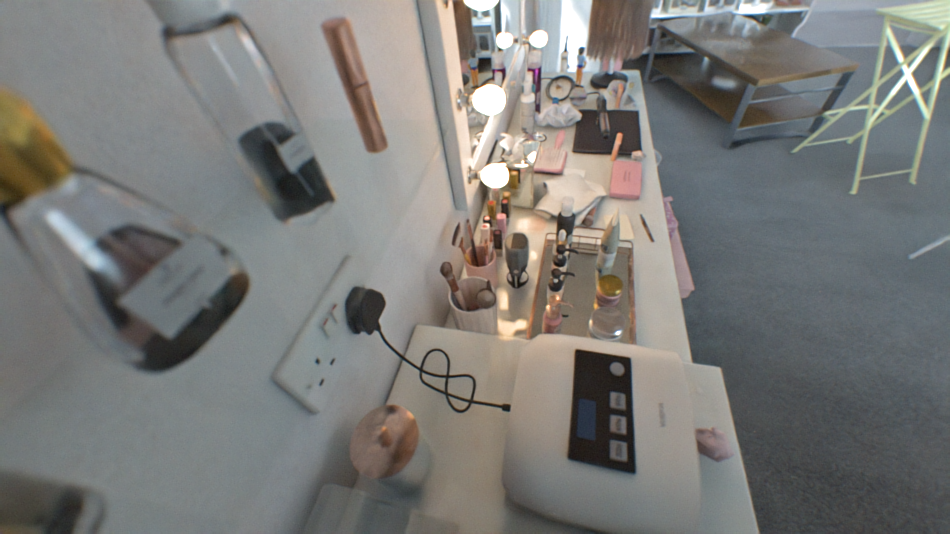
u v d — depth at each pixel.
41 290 0.162
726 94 2.520
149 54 0.194
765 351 1.425
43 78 0.156
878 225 1.804
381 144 0.261
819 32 3.512
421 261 0.608
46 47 0.156
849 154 2.204
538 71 1.197
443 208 0.693
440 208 0.676
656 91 3.003
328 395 0.369
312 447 0.366
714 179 2.165
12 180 0.100
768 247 1.776
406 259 0.547
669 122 2.653
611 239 0.760
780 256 1.732
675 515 0.329
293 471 0.341
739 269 1.703
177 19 0.138
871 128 2.364
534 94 1.197
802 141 2.339
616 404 0.380
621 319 0.655
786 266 1.690
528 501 0.371
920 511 1.058
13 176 0.100
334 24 0.204
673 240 1.256
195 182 0.224
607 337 0.646
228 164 0.245
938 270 1.598
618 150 1.057
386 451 0.368
